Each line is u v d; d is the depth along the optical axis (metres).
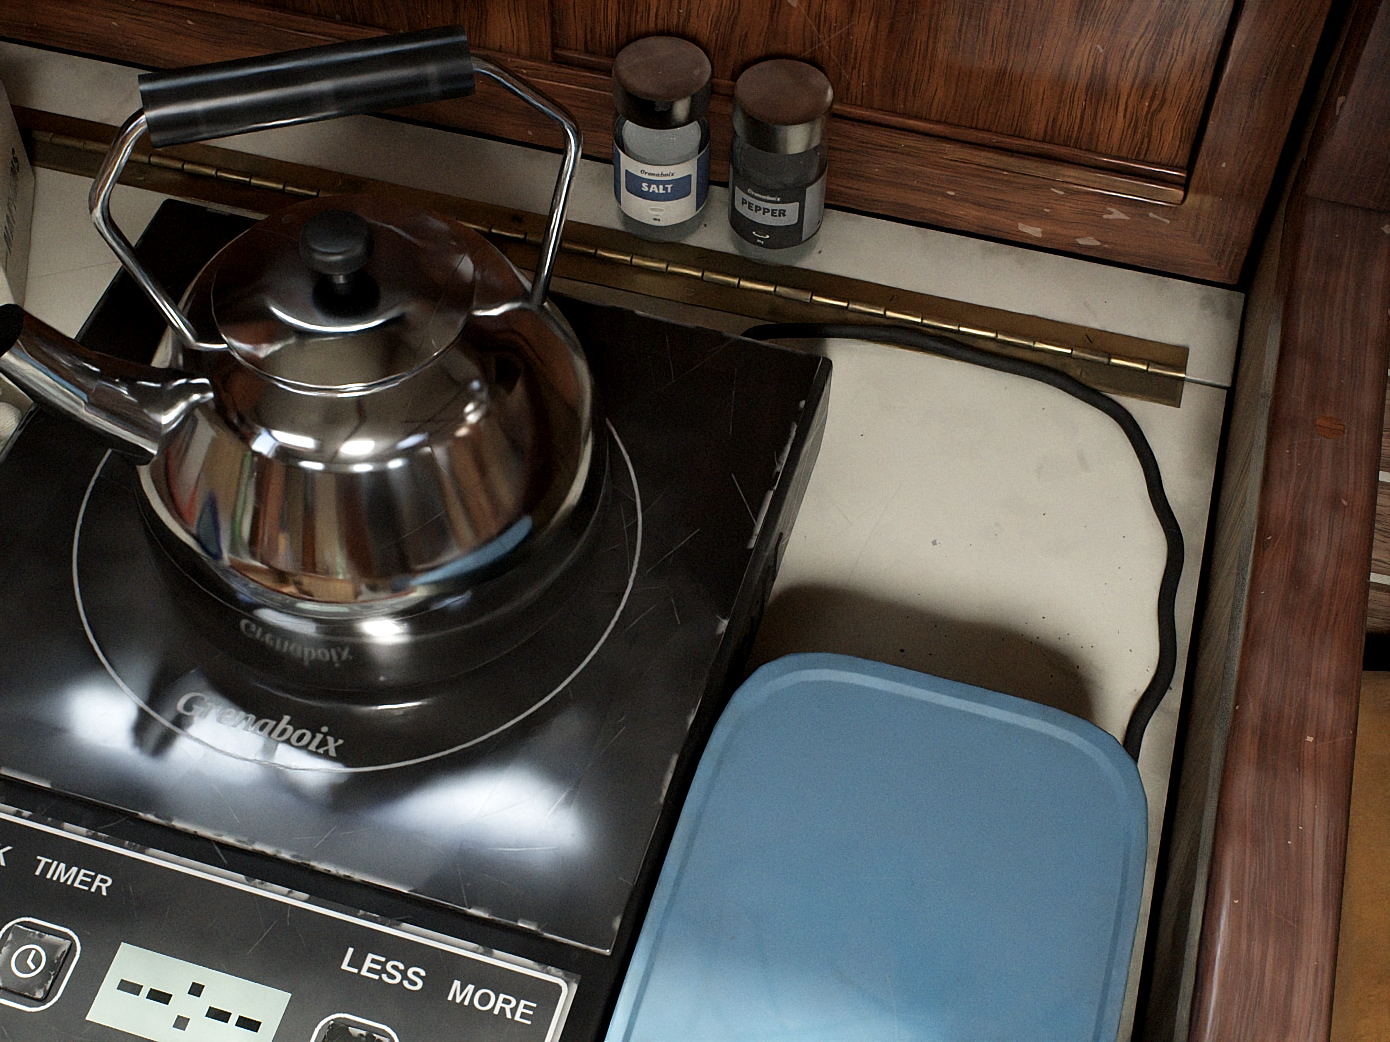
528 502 0.664
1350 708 0.646
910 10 0.841
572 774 0.676
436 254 0.653
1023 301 0.887
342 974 0.639
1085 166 0.876
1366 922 1.110
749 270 0.893
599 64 0.903
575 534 0.691
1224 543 0.774
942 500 0.821
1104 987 0.610
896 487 0.825
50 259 0.890
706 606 0.717
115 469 0.748
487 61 0.590
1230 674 0.670
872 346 0.869
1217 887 0.610
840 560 0.803
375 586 0.650
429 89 0.581
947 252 0.903
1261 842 0.616
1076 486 0.827
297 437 0.629
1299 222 0.776
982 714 0.665
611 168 0.931
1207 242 0.877
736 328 0.874
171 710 0.688
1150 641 0.783
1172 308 0.886
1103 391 0.856
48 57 0.967
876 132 0.878
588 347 0.787
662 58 0.849
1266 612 0.666
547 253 0.658
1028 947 0.617
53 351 0.631
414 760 0.678
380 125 0.944
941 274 0.896
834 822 0.641
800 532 0.811
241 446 0.635
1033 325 0.877
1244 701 0.647
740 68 0.889
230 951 0.643
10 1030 0.630
